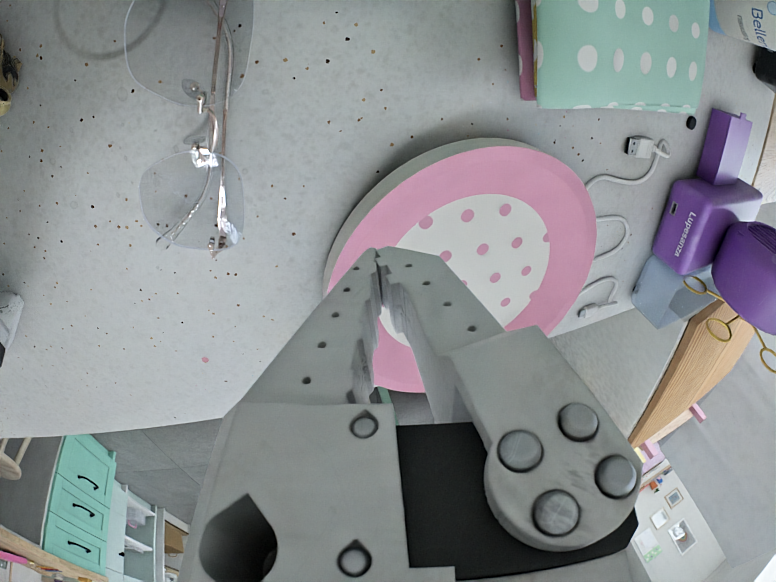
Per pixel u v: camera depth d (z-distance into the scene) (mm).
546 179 186
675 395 752
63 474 1034
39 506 848
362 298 89
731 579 1723
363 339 79
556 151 204
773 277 168
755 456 938
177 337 217
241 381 256
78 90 116
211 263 193
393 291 93
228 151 160
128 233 167
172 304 202
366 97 162
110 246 168
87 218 154
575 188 191
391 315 102
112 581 1162
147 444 1530
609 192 236
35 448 1056
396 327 101
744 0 105
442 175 168
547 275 246
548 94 152
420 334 80
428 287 88
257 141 161
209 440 1607
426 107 171
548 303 258
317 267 214
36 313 173
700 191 217
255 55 136
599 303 318
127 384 230
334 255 186
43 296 169
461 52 157
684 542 2853
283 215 188
